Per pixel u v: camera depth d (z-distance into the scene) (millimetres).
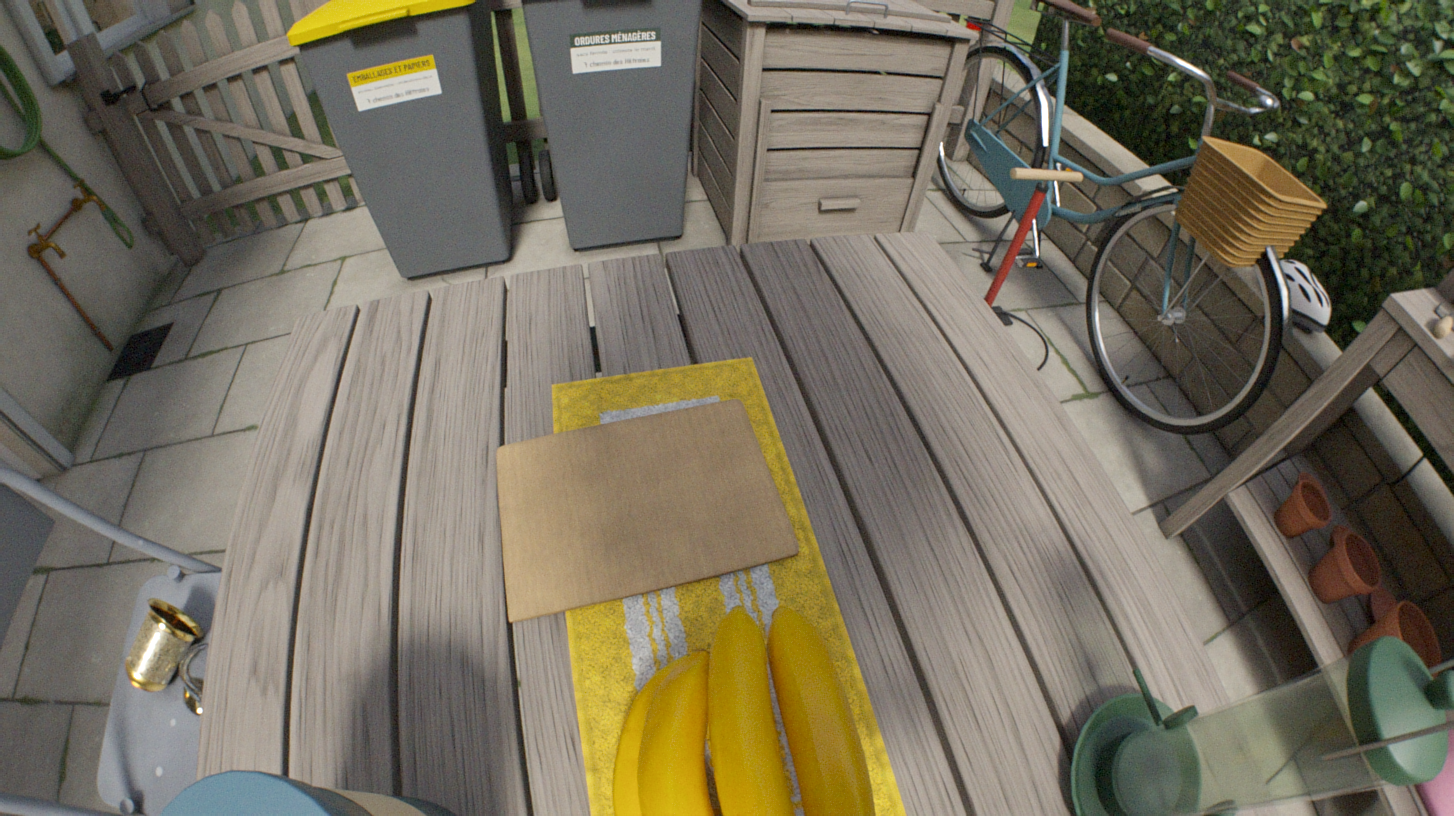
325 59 1056
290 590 345
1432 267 872
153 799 400
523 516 396
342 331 520
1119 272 1747
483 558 378
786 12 1235
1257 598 1077
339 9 999
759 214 1673
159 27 1482
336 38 1027
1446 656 645
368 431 442
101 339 1371
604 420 456
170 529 1080
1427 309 567
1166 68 1715
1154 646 341
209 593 587
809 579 377
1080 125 1853
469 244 1650
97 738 715
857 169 1658
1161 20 1626
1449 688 95
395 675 327
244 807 142
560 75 1300
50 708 716
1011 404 493
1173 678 323
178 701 486
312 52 1029
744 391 482
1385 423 900
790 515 408
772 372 503
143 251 1612
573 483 412
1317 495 885
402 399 466
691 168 2187
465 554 379
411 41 1105
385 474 416
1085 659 339
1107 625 355
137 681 445
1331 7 956
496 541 387
